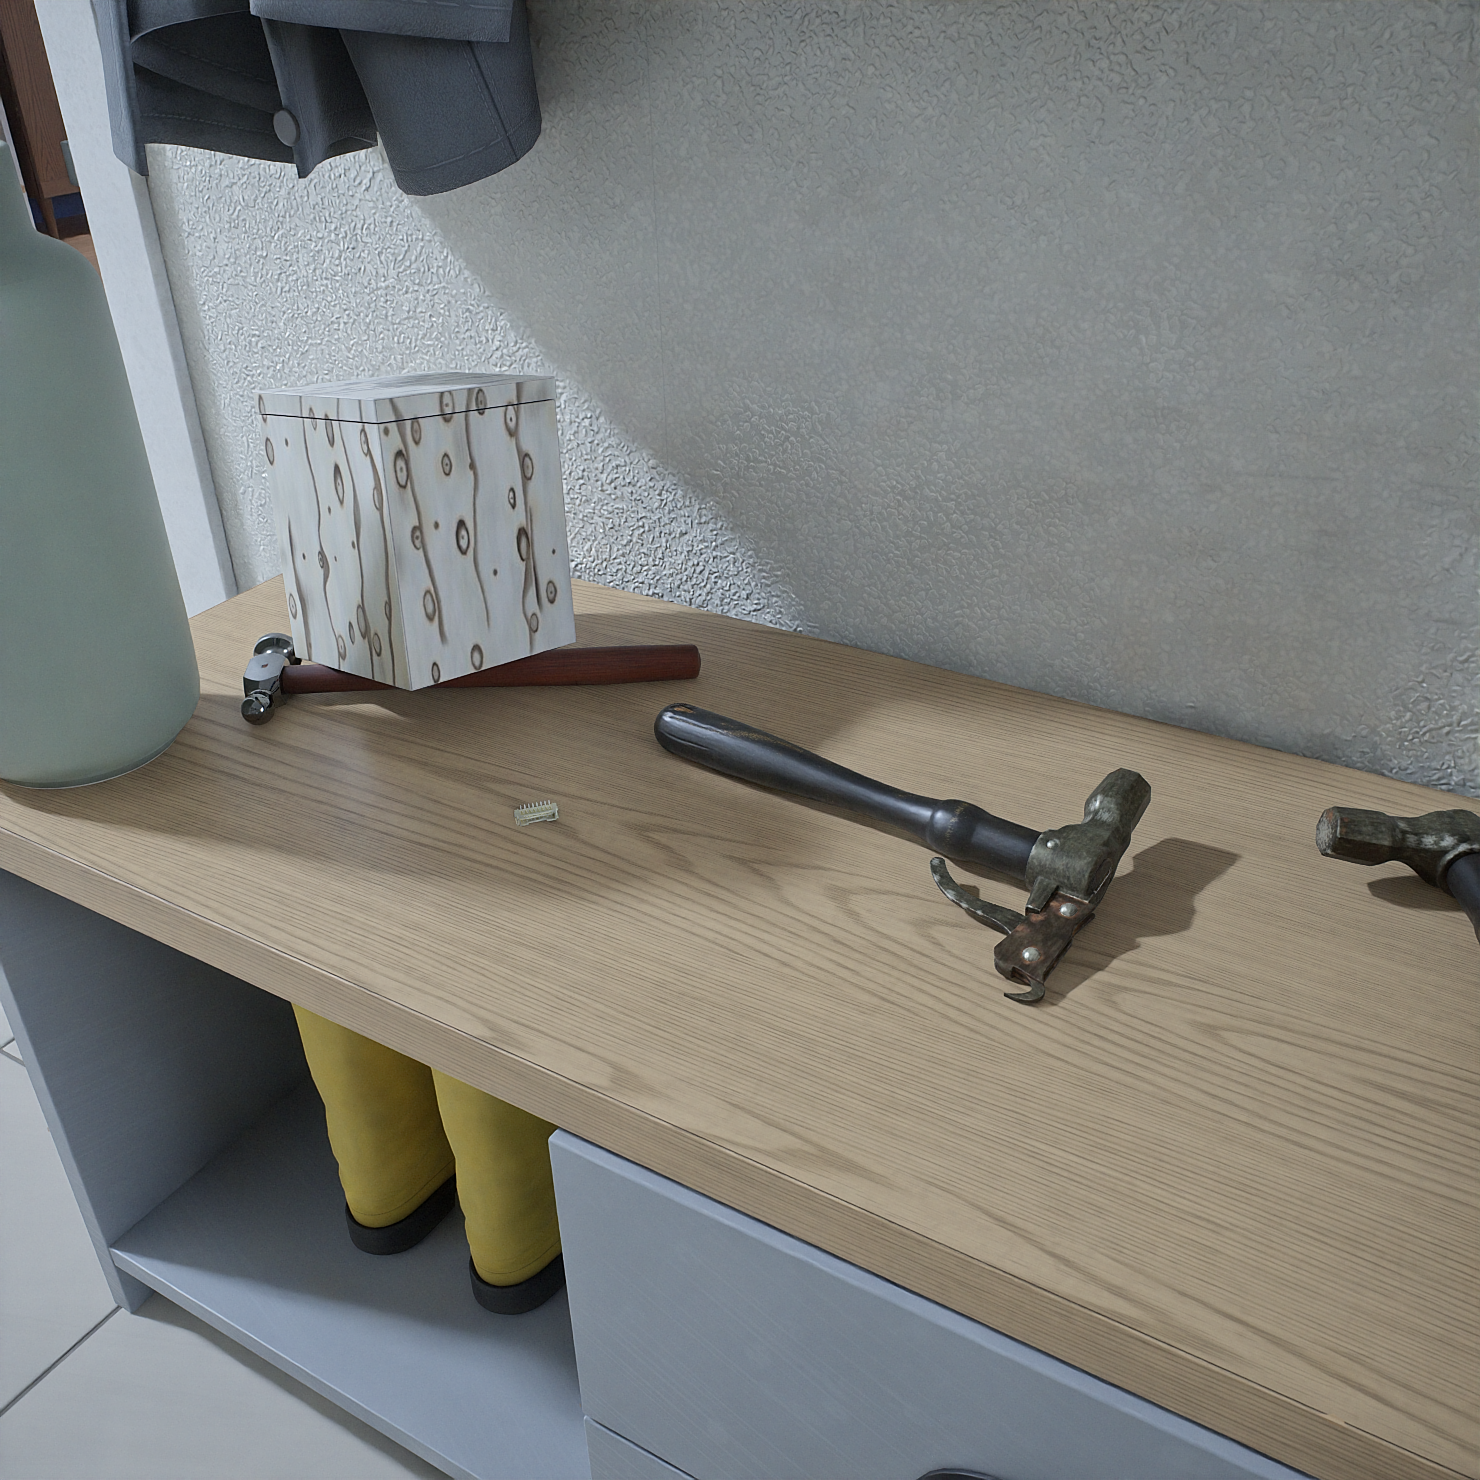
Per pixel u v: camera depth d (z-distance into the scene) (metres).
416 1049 0.581
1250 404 0.674
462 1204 0.841
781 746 0.692
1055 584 0.771
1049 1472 0.482
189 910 0.631
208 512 1.111
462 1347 0.858
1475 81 0.571
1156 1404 0.449
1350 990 0.570
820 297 0.766
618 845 0.668
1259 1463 0.432
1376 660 0.699
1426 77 0.579
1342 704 0.718
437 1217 0.932
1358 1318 0.440
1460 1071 0.530
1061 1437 0.470
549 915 0.623
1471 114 0.577
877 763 0.727
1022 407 0.734
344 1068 0.829
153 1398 0.907
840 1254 0.496
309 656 0.798
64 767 0.698
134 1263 0.916
